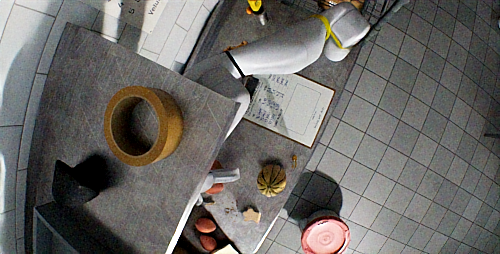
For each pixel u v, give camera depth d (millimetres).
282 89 967
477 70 1579
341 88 935
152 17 606
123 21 517
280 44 498
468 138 1614
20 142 372
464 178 1622
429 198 1687
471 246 1585
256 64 504
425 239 1688
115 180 397
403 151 1728
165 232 383
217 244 1030
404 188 1728
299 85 956
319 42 538
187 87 370
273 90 973
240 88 426
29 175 408
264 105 980
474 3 1547
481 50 1561
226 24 1003
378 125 1761
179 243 1061
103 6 437
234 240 1017
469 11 1566
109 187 399
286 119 967
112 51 392
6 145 336
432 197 1682
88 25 435
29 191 417
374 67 1756
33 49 332
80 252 356
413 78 1702
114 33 520
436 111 1671
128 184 392
